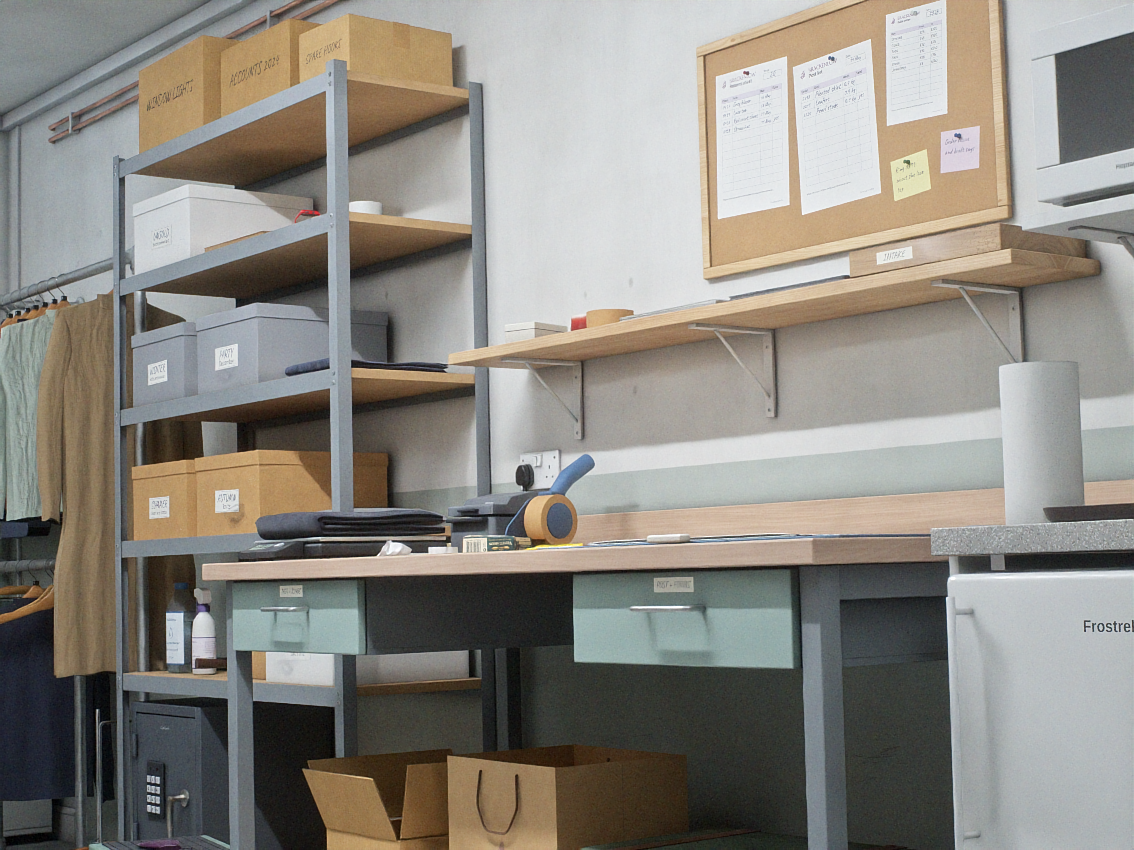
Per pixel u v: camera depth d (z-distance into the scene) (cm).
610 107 424.5
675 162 406.5
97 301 548.1
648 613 290.4
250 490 468.3
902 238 352.6
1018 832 251.8
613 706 418.2
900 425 354.0
